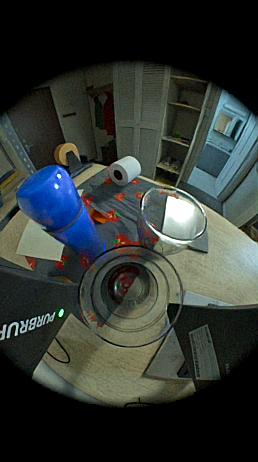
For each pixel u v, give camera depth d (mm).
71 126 1359
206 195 1704
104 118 1320
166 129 994
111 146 1762
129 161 294
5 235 262
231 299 166
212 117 644
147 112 790
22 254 227
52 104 728
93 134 1919
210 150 1693
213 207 1548
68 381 73
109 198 325
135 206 307
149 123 915
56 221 87
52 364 93
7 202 371
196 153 1261
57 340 131
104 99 1044
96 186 360
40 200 63
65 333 144
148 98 624
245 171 888
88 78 611
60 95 672
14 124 517
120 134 1241
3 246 238
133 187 353
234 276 195
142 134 1103
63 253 236
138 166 317
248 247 234
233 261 216
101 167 440
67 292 52
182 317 57
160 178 1824
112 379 92
